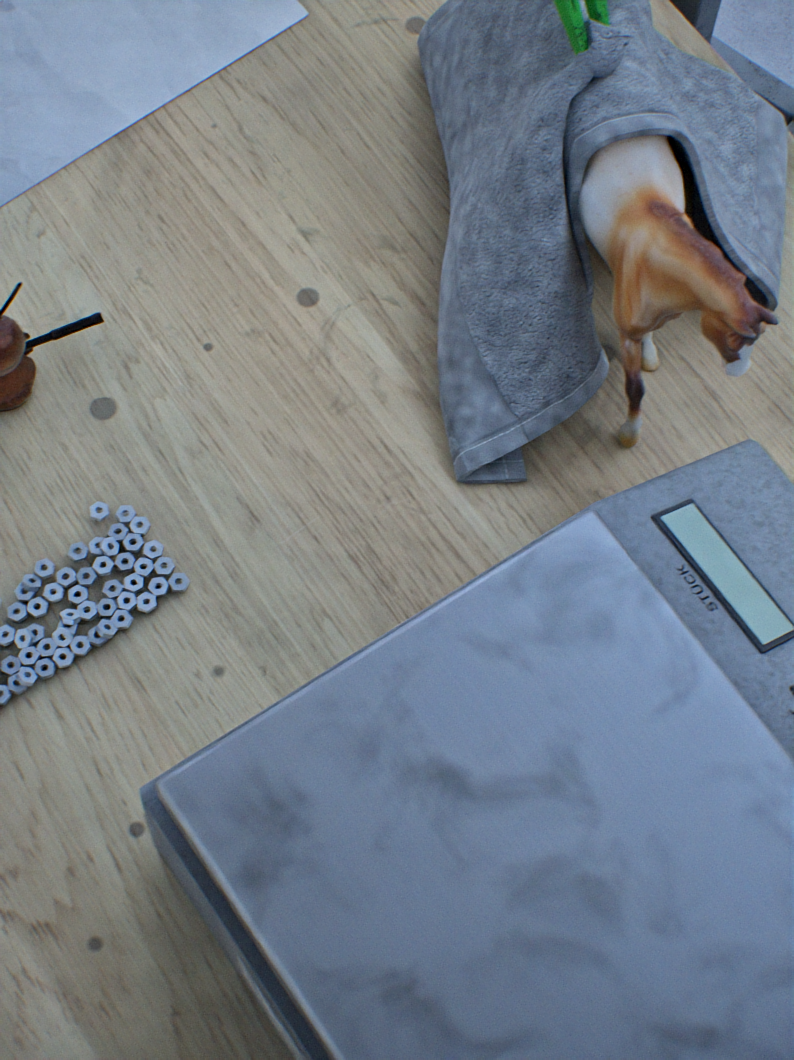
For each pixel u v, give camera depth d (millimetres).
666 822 824
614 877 814
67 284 1050
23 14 1120
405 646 853
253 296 1050
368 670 848
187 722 952
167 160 1084
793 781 833
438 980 795
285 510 999
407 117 1100
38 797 934
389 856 815
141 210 1070
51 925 910
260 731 835
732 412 1030
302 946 799
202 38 1117
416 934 802
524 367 985
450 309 1003
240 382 1028
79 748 945
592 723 841
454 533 997
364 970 795
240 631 972
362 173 1084
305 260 1060
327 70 1111
